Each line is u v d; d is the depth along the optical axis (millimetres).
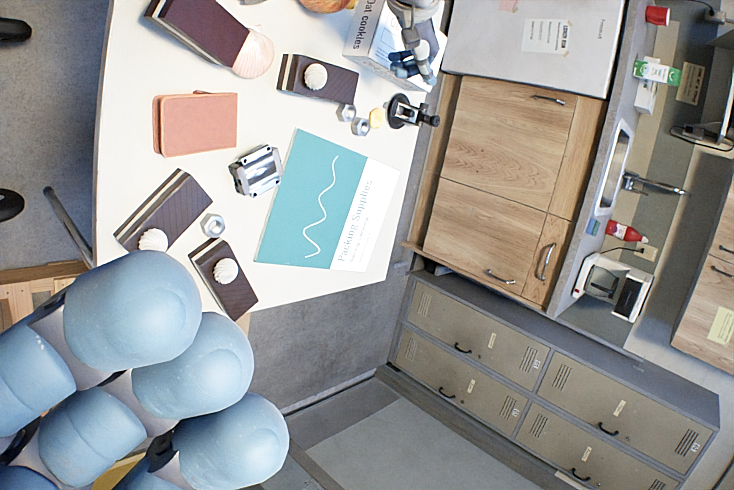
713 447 1617
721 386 1605
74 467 52
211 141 513
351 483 1751
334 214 742
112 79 415
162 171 502
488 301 2254
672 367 1791
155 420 60
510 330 2031
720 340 1406
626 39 1333
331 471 1800
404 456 1971
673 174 1730
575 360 1804
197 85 492
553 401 1886
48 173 978
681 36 1587
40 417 56
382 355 2591
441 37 696
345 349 2276
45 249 1035
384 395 2426
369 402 2339
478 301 2228
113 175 457
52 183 995
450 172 2015
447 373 2320
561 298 1661
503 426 2089
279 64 564
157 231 474
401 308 2525
